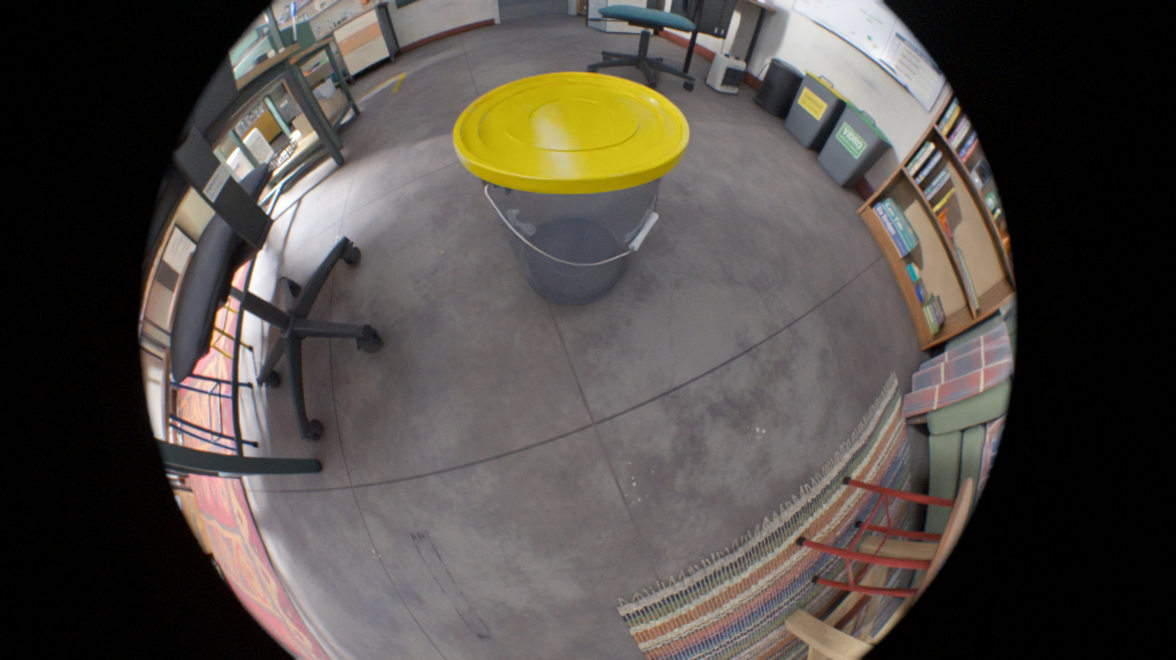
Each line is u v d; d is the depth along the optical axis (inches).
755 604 12.81
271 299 24.21
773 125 40.34
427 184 29.97
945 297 17.64
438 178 30.29
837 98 23.09
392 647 9.04
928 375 16.05
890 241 26.29
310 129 31.99
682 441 20.10
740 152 34.01
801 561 14.13
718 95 42.96
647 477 19.12
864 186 33.15
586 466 19.48
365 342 20.22
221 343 20.54
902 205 24.24
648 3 29.78
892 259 27.22
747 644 10.10
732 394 21.39
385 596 12.79
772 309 24.31
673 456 19.69
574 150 10.83
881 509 14.00
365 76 64.48
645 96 13.01
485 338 22.96
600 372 22.11
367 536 15.50
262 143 24.55
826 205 31.59
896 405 19.32
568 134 11.38
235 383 14.47
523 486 18.80
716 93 43.35
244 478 13.50
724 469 19.09
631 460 19.64
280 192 27.03
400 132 36.19
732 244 26.97
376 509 16.81
